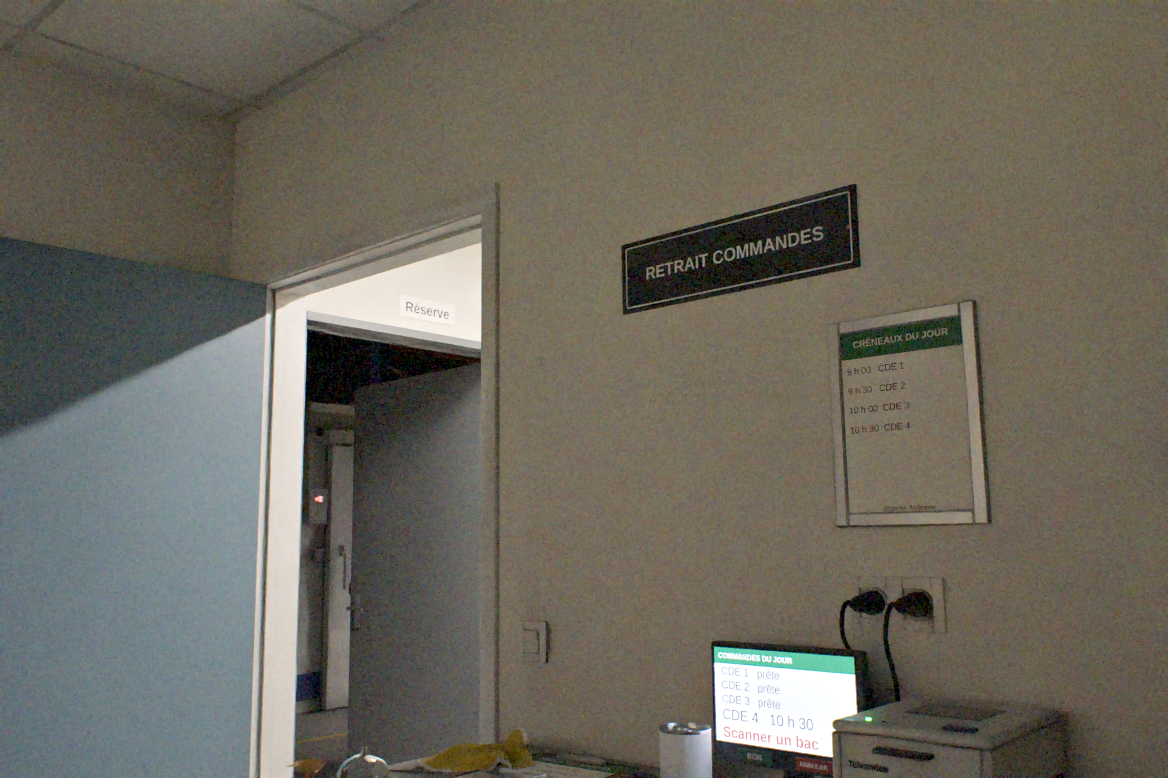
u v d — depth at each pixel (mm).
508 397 2149
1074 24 1434
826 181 1680
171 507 2596
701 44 1891
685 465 1816
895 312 1563
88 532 2444
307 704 7875
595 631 1919
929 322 1527
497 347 2179
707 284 1819
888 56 1626
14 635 2304
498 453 2147
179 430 2633
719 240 1811
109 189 2784
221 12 2449
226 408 2733
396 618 4403
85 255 2512
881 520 1541
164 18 2473
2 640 2286
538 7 2211
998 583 1426
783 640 1647
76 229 2706
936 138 1557
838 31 1694
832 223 1659
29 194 2626
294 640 2854
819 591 1612
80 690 2391
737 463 1742
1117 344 1353
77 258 2497
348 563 8186
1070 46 1435
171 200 2914
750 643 1549
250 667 2700
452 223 2338
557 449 2035
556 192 2114
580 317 2030
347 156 2663
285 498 2882
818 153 1696
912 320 1540
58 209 2677
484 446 2165
